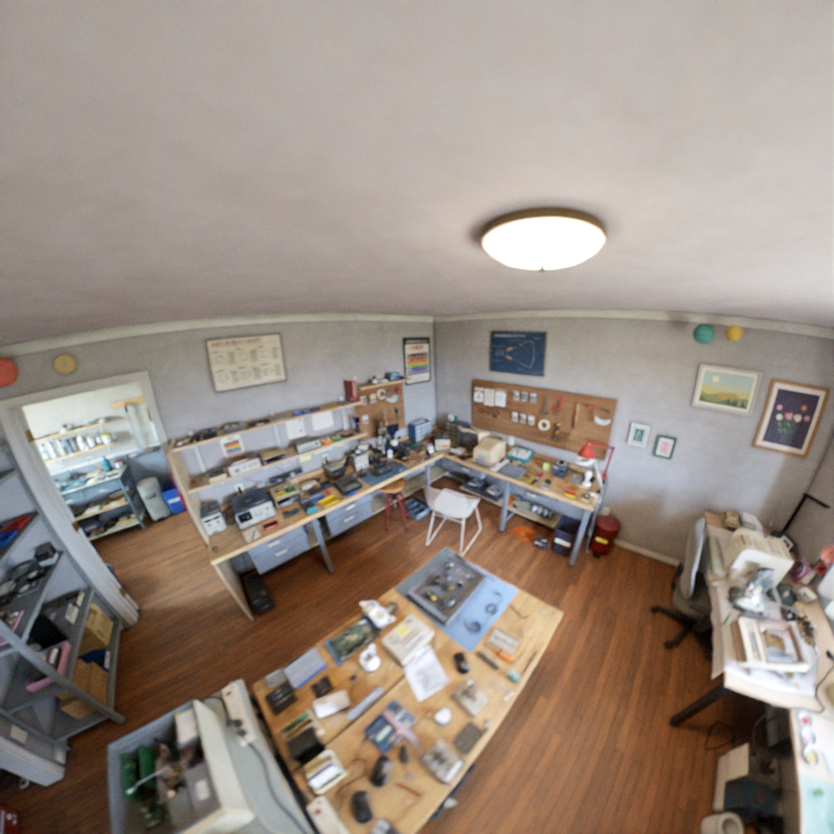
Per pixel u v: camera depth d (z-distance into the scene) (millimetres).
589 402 2299
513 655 945
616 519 2312
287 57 120
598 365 2181
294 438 2289
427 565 1492
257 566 1618
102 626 930
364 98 190
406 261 886
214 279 750
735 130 153
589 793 637
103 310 686
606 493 2400
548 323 2389
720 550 1320
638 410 2034
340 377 2545
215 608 1592
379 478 2481
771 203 246
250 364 1852
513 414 2854
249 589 1678
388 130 249
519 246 567
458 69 160
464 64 154
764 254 427
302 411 2156
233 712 561
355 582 2092
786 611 748
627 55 116
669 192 324
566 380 2424
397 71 159
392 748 589
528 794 683
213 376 1646
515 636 1036
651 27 83
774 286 613
